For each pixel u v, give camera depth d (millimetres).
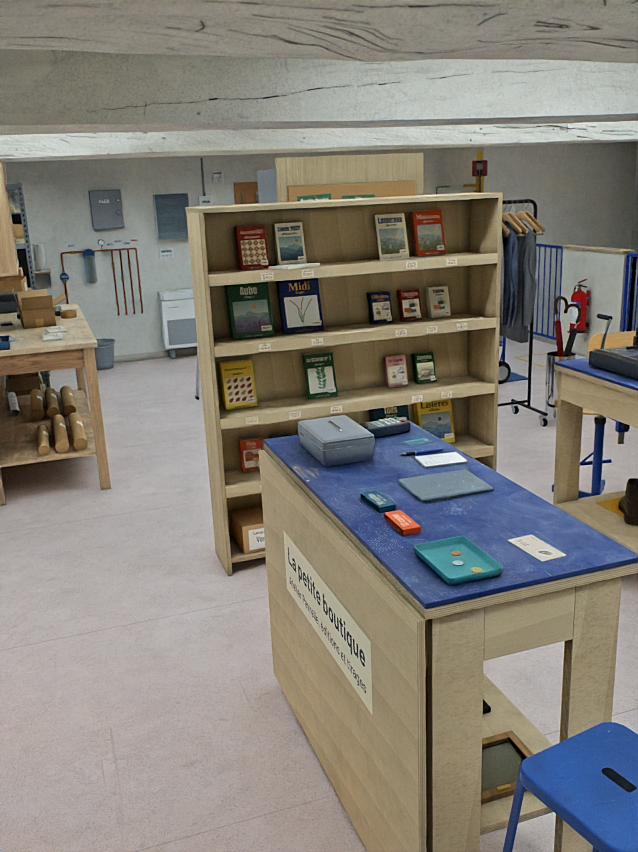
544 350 8288
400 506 2117
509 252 5372
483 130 3592
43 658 3199
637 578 3622
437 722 1733
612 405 3418
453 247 4036
